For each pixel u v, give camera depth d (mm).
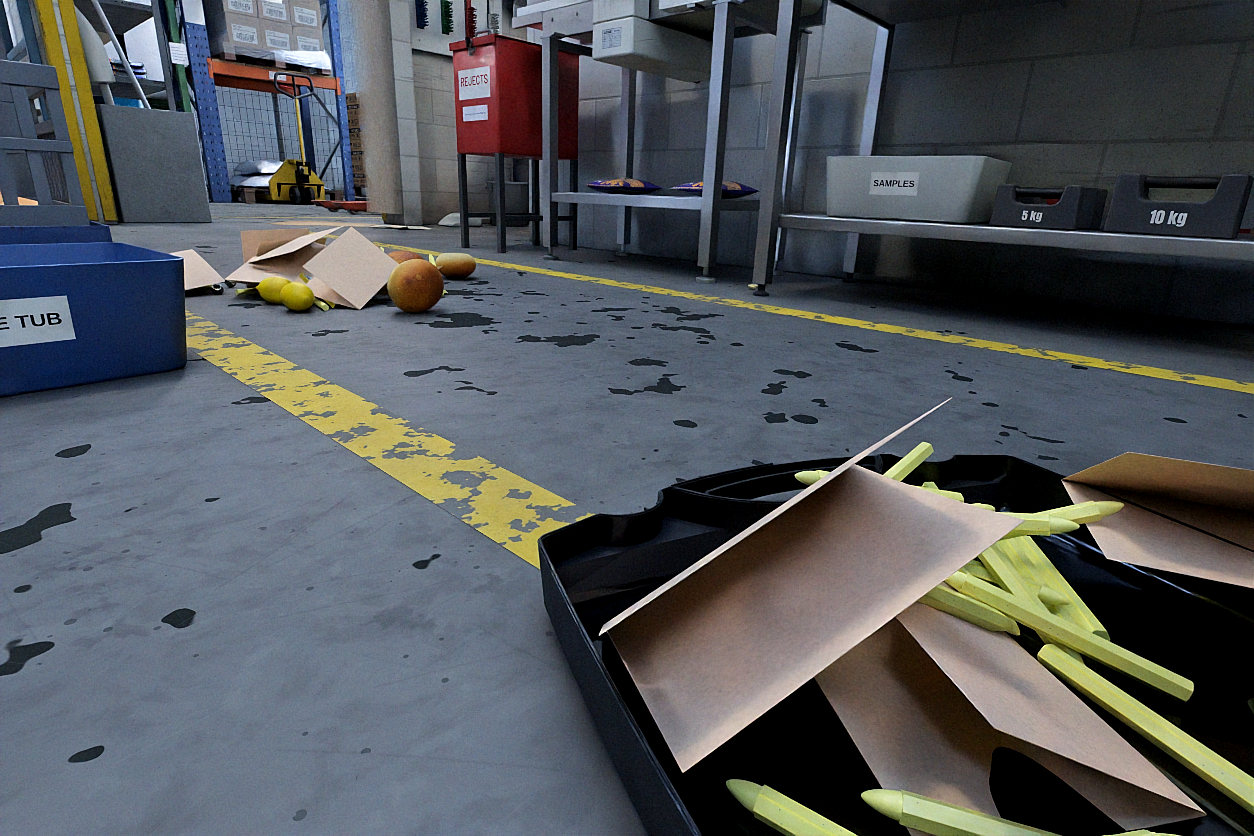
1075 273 1675
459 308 1330
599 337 1115
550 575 340
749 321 1314
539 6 2170
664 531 425
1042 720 262
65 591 385
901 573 287
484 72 2335
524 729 299
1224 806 271
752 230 2296
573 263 2246
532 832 251
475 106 2411
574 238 2743
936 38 1780
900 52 1849
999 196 1337
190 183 3440
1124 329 1390
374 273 1345
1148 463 375
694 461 609
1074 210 1264
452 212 4290
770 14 1863
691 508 436
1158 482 417
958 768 284
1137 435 729
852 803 266
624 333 1155
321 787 267
